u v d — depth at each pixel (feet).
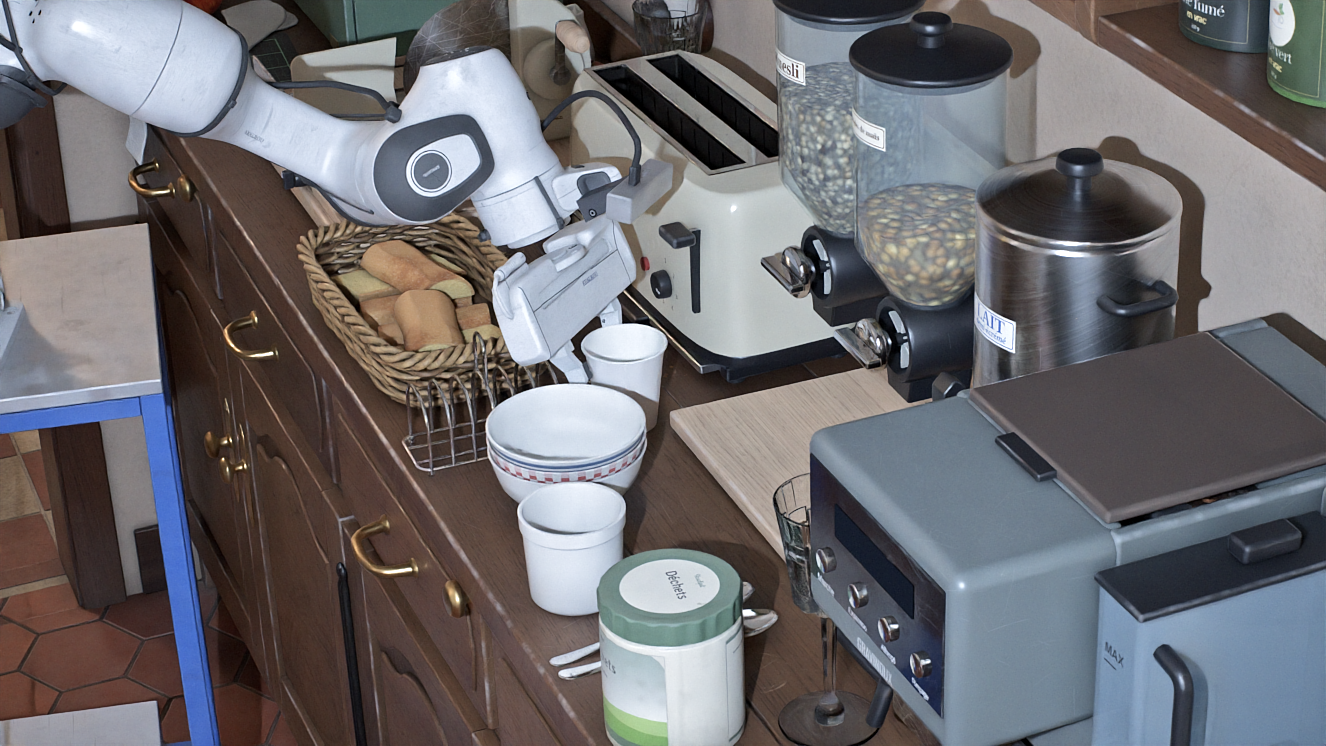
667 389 8.685
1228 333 6.460
